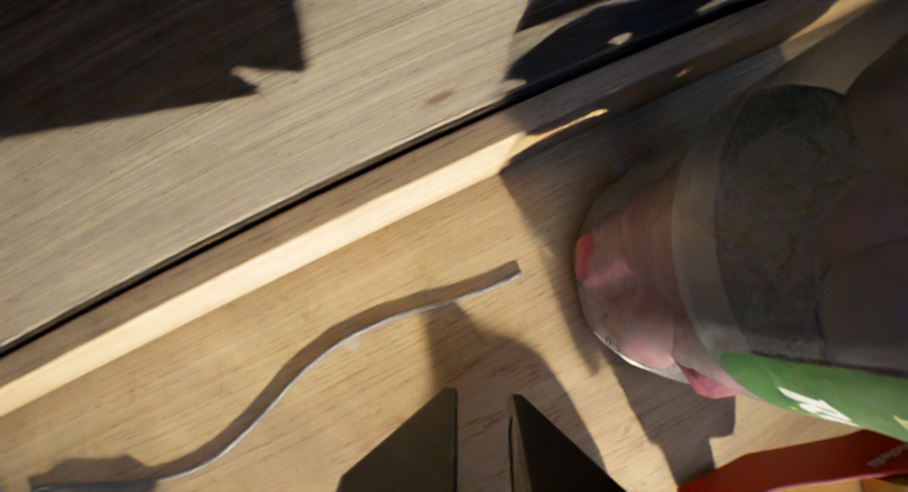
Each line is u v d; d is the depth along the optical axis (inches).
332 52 6.80
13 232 6.73
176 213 9.36
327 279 15.18
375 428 14.80
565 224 15.61
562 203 15.67
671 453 15.02
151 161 7.09
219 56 5.65
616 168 15.85
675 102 16.16
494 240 15.48
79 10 3.94
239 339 14.91
